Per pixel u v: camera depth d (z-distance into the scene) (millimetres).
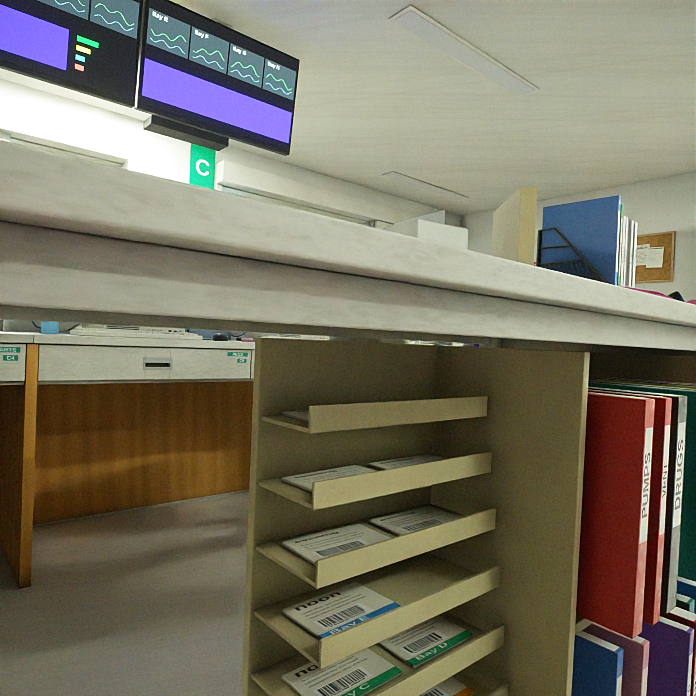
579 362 708
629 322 721
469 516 738
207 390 2631
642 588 697
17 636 1386
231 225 297
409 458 808
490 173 5374
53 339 1669
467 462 750
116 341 1793
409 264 391
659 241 5256
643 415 682
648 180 5357
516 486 776
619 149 4579
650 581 726
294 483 646
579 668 801
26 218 245
